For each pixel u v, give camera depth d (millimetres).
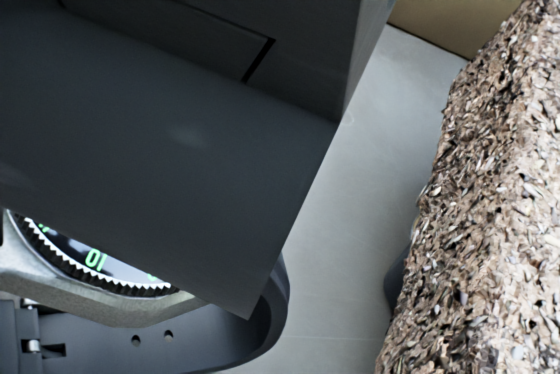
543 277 189
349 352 252
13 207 52
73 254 148
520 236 192
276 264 183
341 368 248
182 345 210
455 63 360
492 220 200
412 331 205
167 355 209
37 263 149
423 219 241
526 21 253
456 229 216
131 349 208
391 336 217
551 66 230
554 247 195
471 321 180
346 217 282
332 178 289
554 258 193
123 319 154
